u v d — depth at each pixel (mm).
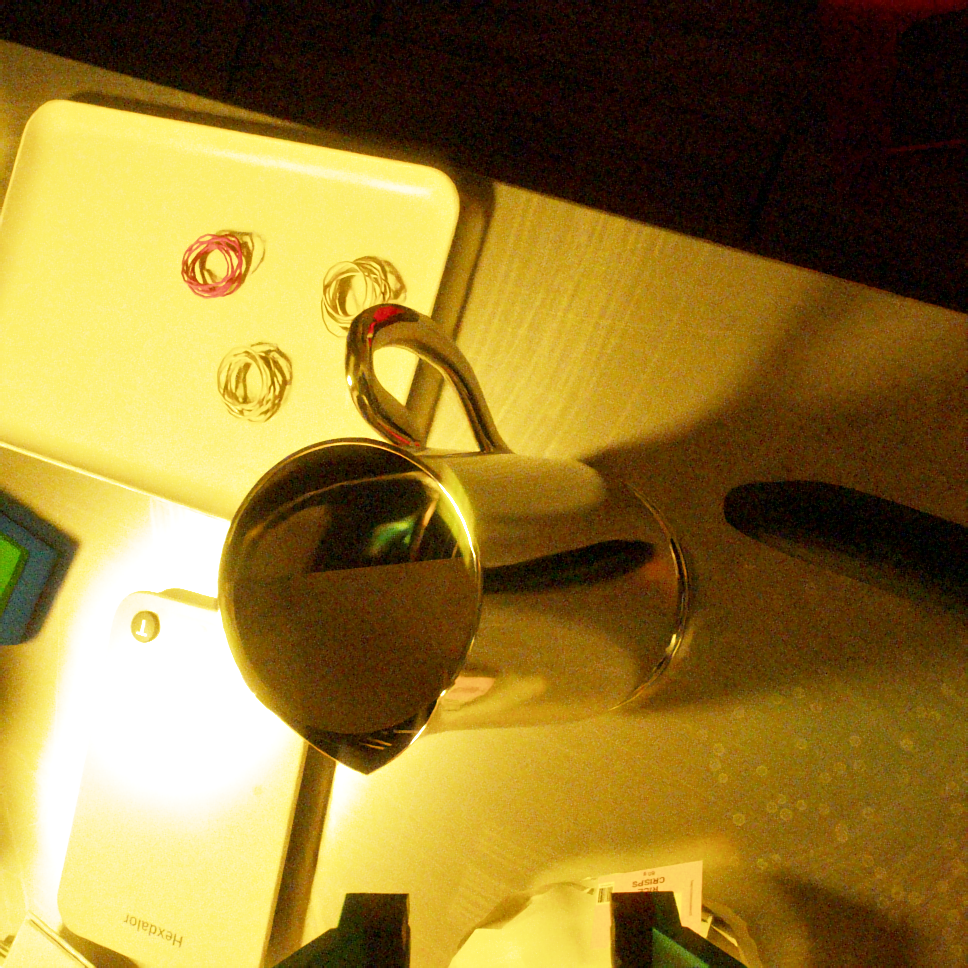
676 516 596
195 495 700
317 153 679
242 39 1715
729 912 542
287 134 704
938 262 1320
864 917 548
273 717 656
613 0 1494
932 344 556
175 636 684
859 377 567
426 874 633
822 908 555
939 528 520
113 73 759
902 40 1355
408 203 664
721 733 579
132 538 724
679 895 538
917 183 1335
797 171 1388
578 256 627
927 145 1195
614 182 1474
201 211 719
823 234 1371
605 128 1484
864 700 555
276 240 696
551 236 634
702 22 1447
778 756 568
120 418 730
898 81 1352
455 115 1567
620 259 618
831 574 565
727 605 583
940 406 552
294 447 680
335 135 691
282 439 684
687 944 257
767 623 575
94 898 692
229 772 664
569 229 630
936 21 1341
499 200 647
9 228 768
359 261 674
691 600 590
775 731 569
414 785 640
